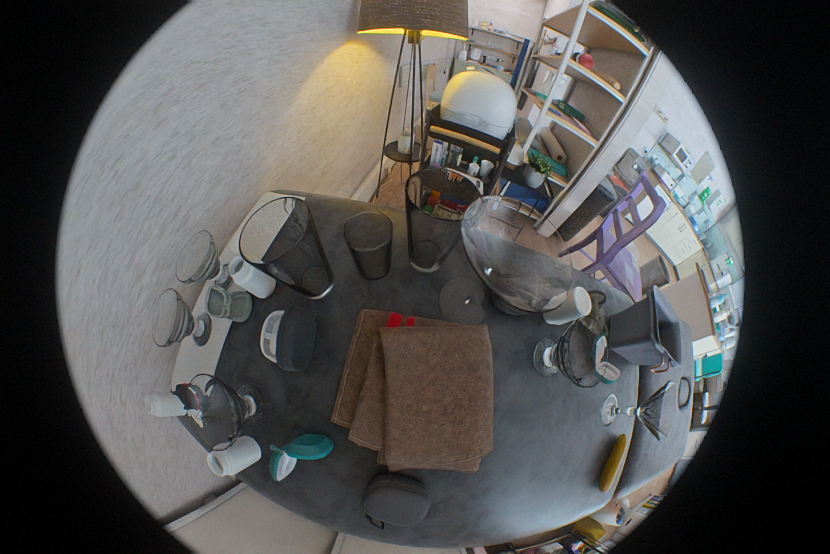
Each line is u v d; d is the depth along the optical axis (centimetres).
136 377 14.9
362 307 29.1
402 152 93.8
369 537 12.7
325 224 35.7
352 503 15.6
